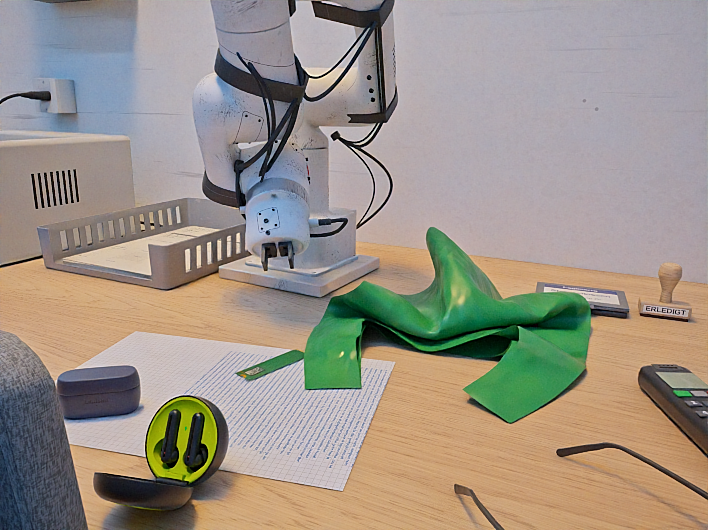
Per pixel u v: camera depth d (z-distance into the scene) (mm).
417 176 1032
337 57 1043
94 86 1301
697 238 870
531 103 923
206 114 638
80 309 717
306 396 512
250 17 570
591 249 937
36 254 1001
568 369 547
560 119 911
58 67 1334
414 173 1033
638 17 836
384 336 651
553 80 902
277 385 531
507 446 443
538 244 971
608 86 872
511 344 558
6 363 229
